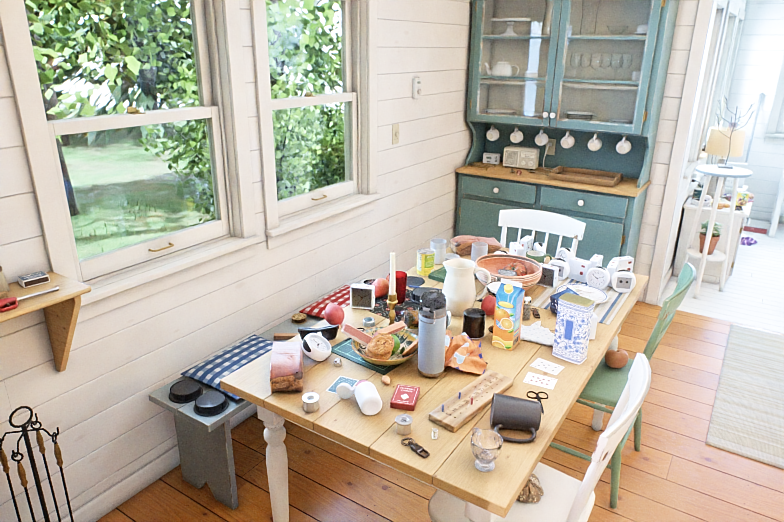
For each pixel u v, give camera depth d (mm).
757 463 2498
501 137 4295
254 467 2442
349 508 2232
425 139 3693
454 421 1485
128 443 2229
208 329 2458
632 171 3857
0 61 1610
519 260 2422
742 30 5671
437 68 3642
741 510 2243
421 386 1672
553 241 3872
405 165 3550
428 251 2467
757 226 5831
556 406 1586
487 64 3996
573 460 2504
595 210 3659
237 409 2093
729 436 2660
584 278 2405
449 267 2059
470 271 2053
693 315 3874
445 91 3789
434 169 3874
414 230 3809
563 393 1646
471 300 2081
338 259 3153
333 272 3138
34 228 1776
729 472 2443
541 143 3911
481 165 4232
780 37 5524
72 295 1687
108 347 2073
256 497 2281
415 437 1454
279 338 2561
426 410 1562
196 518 2177
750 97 5791
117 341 2099
